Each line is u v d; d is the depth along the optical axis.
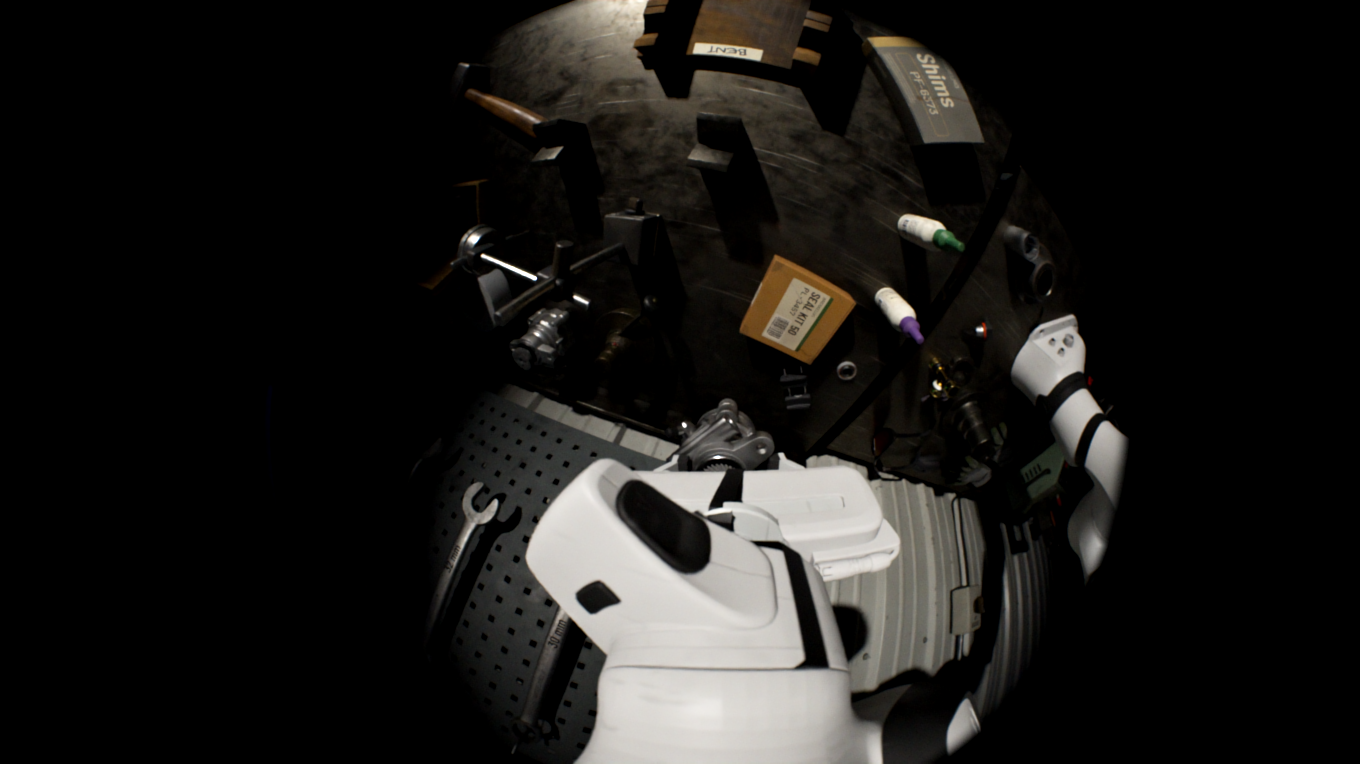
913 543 0.461
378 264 0.335
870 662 0.266
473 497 0.276
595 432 0.524
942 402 0.361
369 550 0.143
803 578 0.067
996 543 0.465
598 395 0.513
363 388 0.335
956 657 0.203
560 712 0.143
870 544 0.107
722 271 0.295
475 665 0.146
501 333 0.481
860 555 0.104
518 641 0.201
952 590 0.363
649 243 0.260
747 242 0.258
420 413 0.370
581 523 0.059
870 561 0.096
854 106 0.095
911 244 0.188
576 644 0.226
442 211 0.238
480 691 0.118
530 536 0.311
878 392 0.405
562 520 0.062
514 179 0.217
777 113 0.131
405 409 0.360
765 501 0.146
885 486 0.573
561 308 0.396
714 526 0.078
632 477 0.075
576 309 0.391
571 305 0.387
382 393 0.356
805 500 0.142
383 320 0.520
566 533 0.061
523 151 0.182
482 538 0.320
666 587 0.053
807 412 0.436
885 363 0.317
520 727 0.099
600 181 0.225
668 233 0.270
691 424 0.253
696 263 0.294
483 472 0.349
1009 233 0.107
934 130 0.064
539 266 0.336
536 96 0.114
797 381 0.366
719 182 0.210
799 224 0.224
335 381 0.291
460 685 0.108
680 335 0.387
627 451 0.446
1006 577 0.345
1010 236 0.108
